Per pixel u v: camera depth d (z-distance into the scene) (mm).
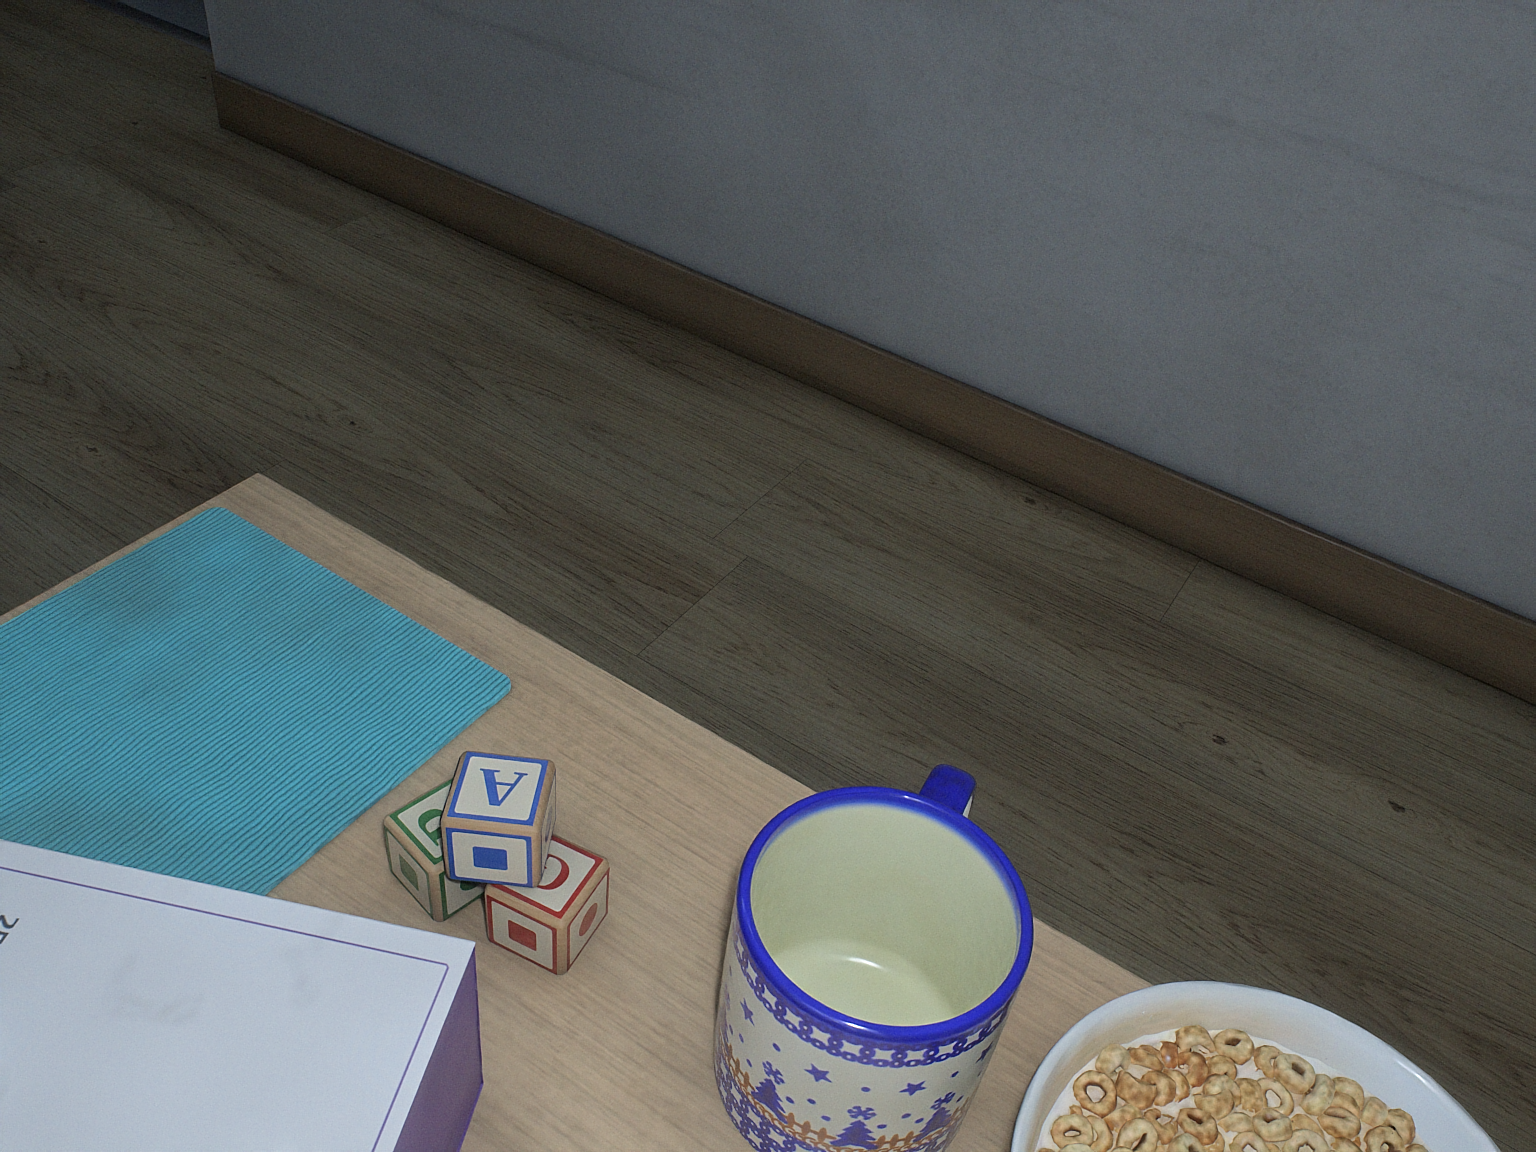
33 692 545
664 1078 447
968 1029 366
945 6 1340
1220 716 1299
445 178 1866
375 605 606
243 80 2022
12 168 1915
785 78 1488
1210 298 1342
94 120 2067
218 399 1531
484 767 455
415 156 1881
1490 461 1270
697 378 1674
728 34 1500
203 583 605
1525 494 1267
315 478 1437
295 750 536
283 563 621
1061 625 1380
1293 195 1245
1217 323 1352
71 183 1899
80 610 583
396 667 577
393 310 1723
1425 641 1391
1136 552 1490
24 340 1582
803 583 1388
